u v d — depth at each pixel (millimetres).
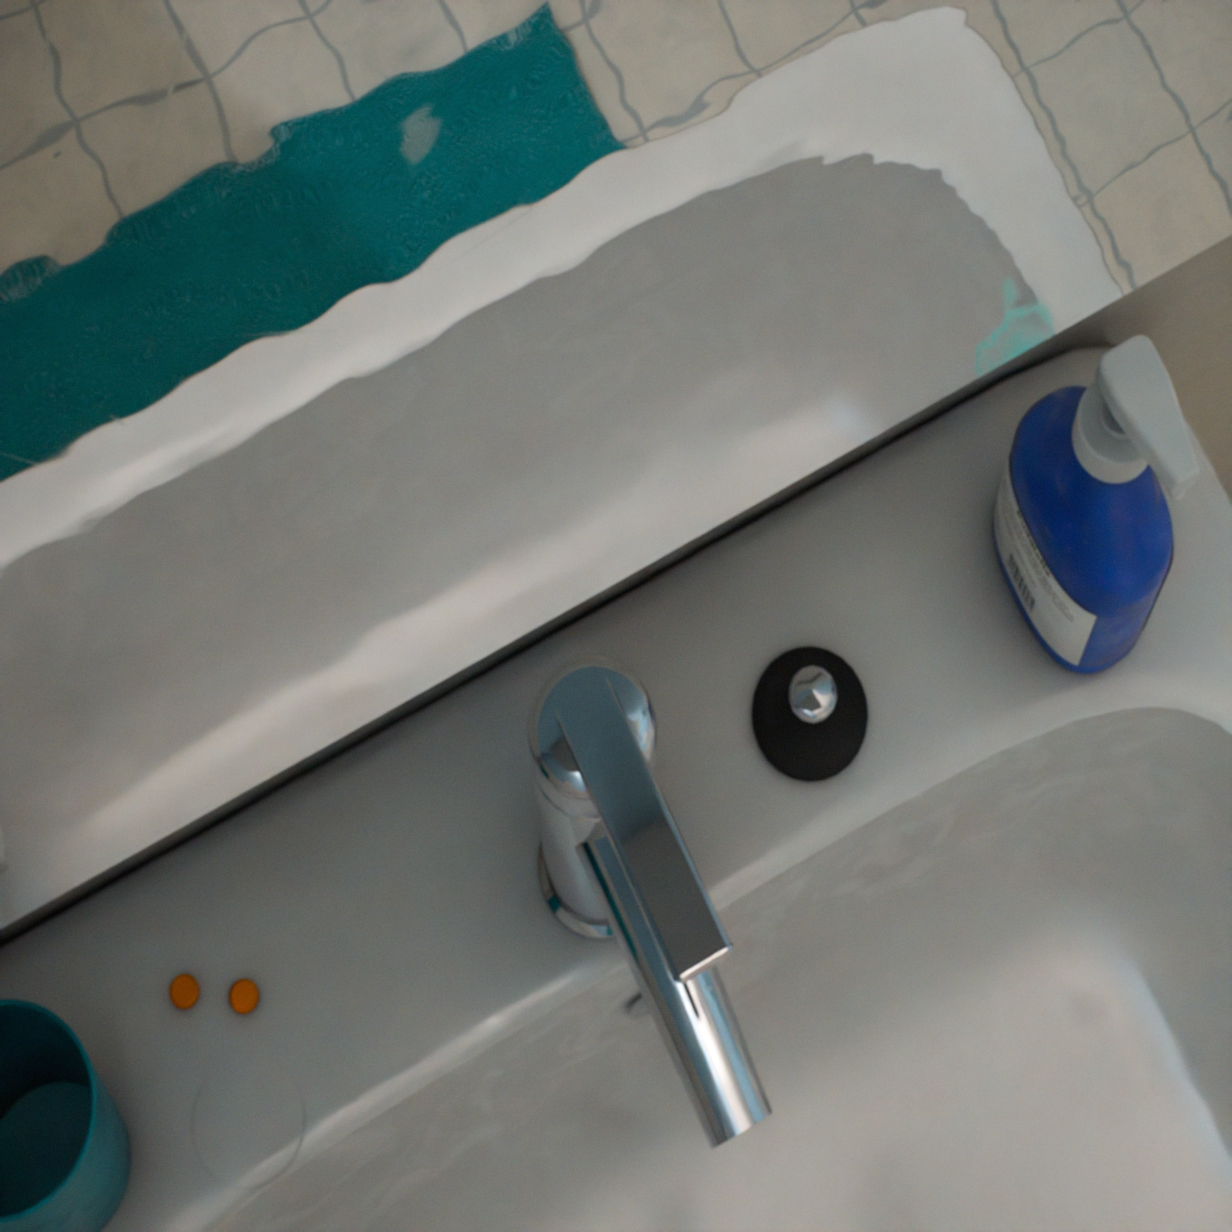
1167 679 1033
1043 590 994
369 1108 972
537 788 884
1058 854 1124
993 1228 1106
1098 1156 1114
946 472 1054
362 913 992
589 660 866
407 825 1003
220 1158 963
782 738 1011
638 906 888
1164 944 1124
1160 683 1033
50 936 985
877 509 1049
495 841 1002
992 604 1039
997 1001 1130
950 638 1034
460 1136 1042
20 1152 957
